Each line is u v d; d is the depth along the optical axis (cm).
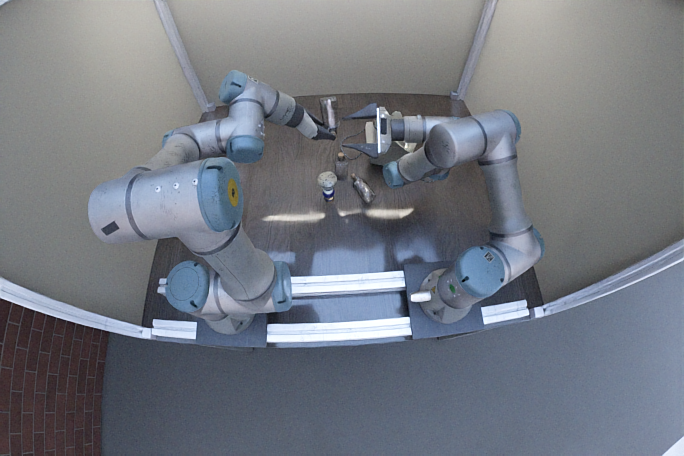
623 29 26.3
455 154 37.5
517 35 58.6
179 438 106.0
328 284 62.0
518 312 57.3
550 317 139.0
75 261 39.0
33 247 28.6
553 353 128.2
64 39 28.6
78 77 35.5
